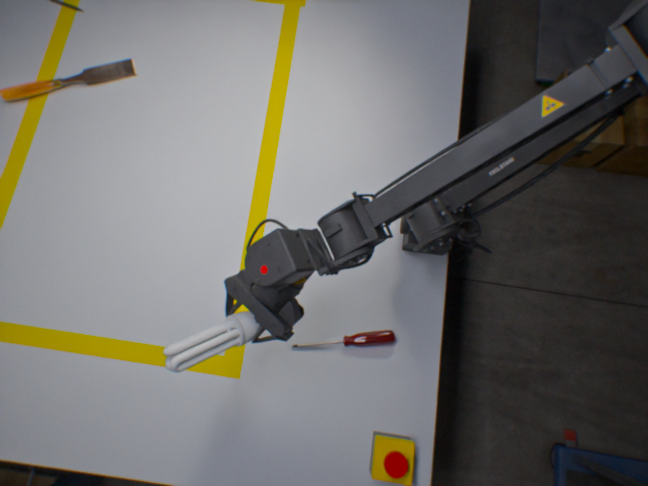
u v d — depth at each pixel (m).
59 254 0.863
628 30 0.401
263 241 0.523
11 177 0.902
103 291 0.845
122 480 1.413
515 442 1.431
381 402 0.793
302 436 0.780
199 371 0.808
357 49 0.969
